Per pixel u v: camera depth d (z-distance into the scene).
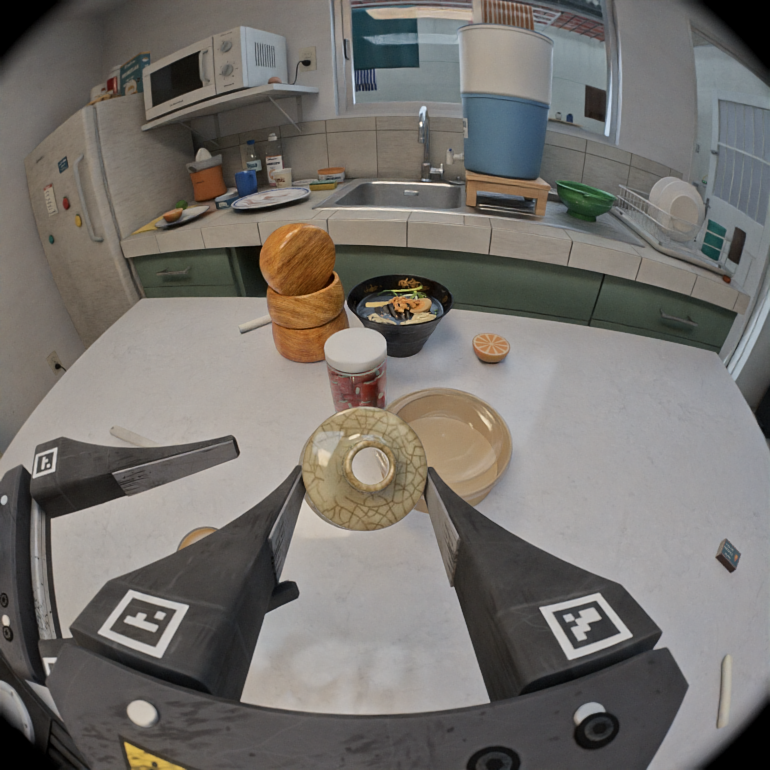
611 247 0.706
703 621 0.251
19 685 0.118
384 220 0.794
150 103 0.791
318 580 0.379
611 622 0.057
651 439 0.505
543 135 0.736
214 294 1.082
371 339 0.523
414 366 0.667
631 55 0.609
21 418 1.057
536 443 0.520
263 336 0.760
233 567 0.083
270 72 0.859
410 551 0.406
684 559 0.335
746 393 1.395
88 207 0.832
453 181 1.146
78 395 0.634
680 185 0.642
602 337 0.733
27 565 0.090
